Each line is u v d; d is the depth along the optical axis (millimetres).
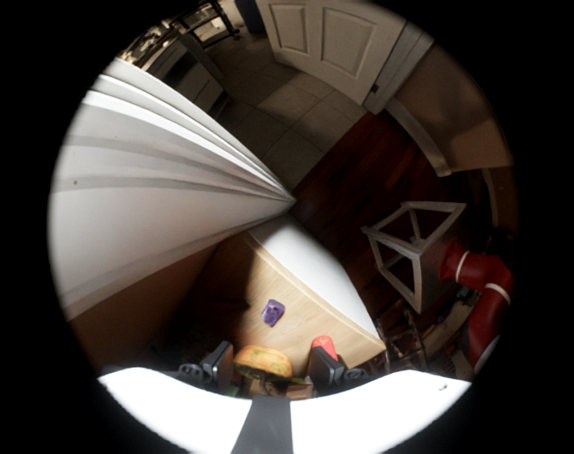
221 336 310
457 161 395
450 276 256
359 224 926
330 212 943
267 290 253
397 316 999
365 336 246
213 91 601
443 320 796
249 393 236
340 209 930
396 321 1010
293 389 1544
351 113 778
